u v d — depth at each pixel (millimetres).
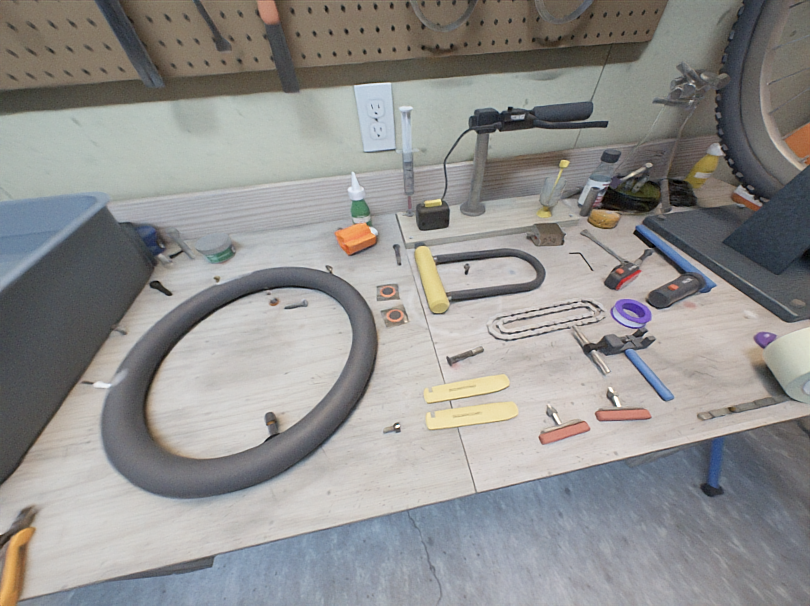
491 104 568
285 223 653
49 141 484
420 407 350
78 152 503
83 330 408
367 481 297
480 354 399
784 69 623
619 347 374
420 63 499
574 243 572
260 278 488
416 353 405
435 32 454
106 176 537
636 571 868
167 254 603
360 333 389
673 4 503
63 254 390
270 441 298
